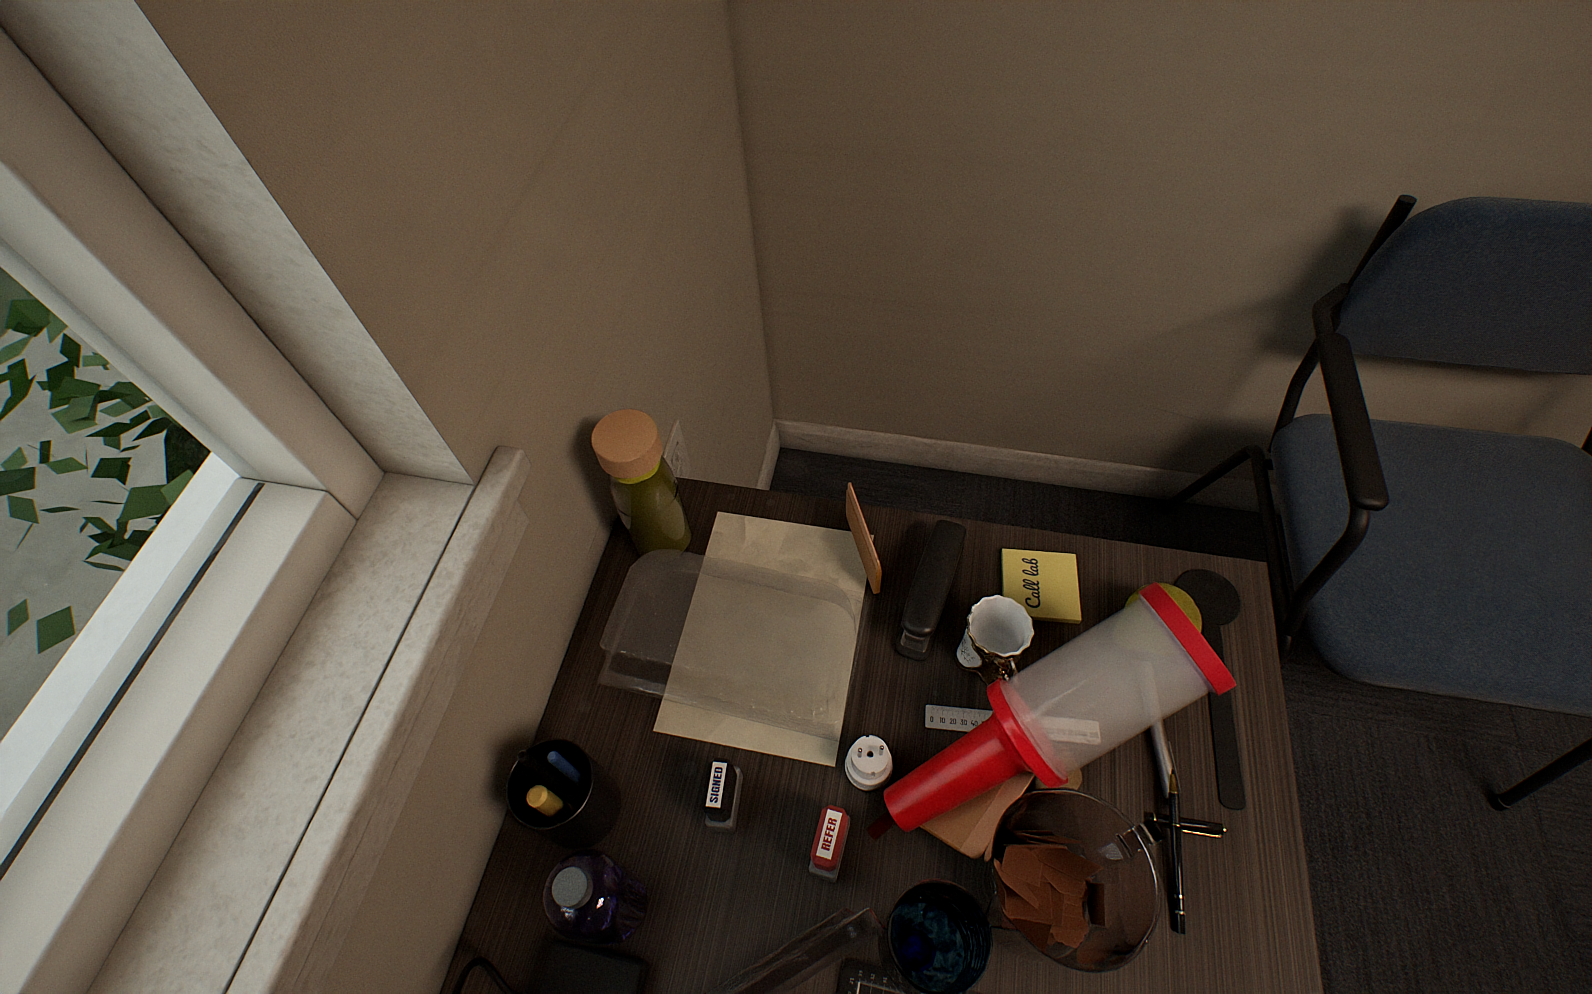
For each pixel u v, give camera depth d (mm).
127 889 449
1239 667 774
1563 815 1342
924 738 753
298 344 493
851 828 713
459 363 564
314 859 465
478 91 541
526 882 702
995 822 672
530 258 640
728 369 1319
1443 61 930
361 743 501
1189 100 1024
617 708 784
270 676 529
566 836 664
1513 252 987
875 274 1372
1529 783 1280
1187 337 1349
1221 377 1409
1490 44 906
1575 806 1349
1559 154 989
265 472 557
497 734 699
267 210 398
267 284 449
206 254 437
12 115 343
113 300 414
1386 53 935
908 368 1554
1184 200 1141
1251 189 1107
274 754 500
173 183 395
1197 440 1558
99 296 413
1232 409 1469
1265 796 709
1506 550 1115
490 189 571
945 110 1102
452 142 521
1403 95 969
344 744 501
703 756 754
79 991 429
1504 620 1063
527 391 666
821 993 646
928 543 813
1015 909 634
